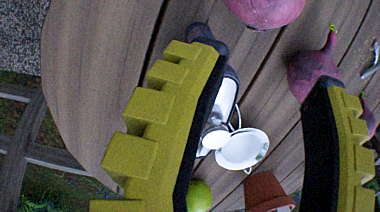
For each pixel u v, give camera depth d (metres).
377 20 0.196
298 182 0.536
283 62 0.245
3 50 0.937
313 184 0.054
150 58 0.224
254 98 0.281
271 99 0.287
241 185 0.466
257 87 0.268
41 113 0.888
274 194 0.381
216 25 0.205
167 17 0.193
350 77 0.276
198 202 0.363
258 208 0.368
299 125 0.340
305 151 0.068
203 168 0.386
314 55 0.199
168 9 0.187
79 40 0.192
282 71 0.255
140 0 0.176
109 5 0.174
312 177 0.056
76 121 0.268
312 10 0.195
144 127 0.053
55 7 0.160
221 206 0.548
